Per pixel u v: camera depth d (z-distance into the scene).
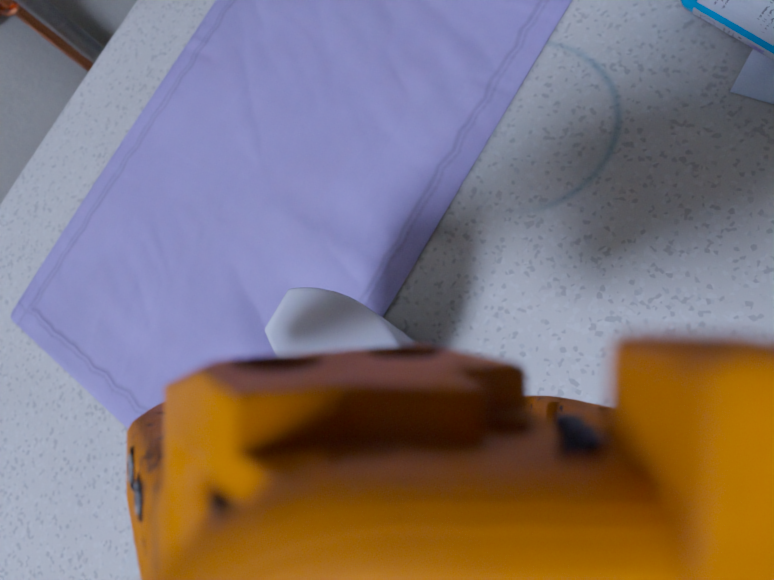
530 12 0.210
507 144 0.199
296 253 0.215
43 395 0.239
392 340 0.126
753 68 0.177
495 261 0.189
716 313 0.162
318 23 0.246
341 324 0.130
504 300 0.184
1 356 0.255
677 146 0.179
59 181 0.276
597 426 0.077
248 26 0.260
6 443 0.239
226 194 0.236
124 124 0.271
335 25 0.242
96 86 0.287
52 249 0.262
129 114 0.272
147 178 0.254
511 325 0.181
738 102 0.176
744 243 0.164
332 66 0.236
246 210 0.229
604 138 0.188
